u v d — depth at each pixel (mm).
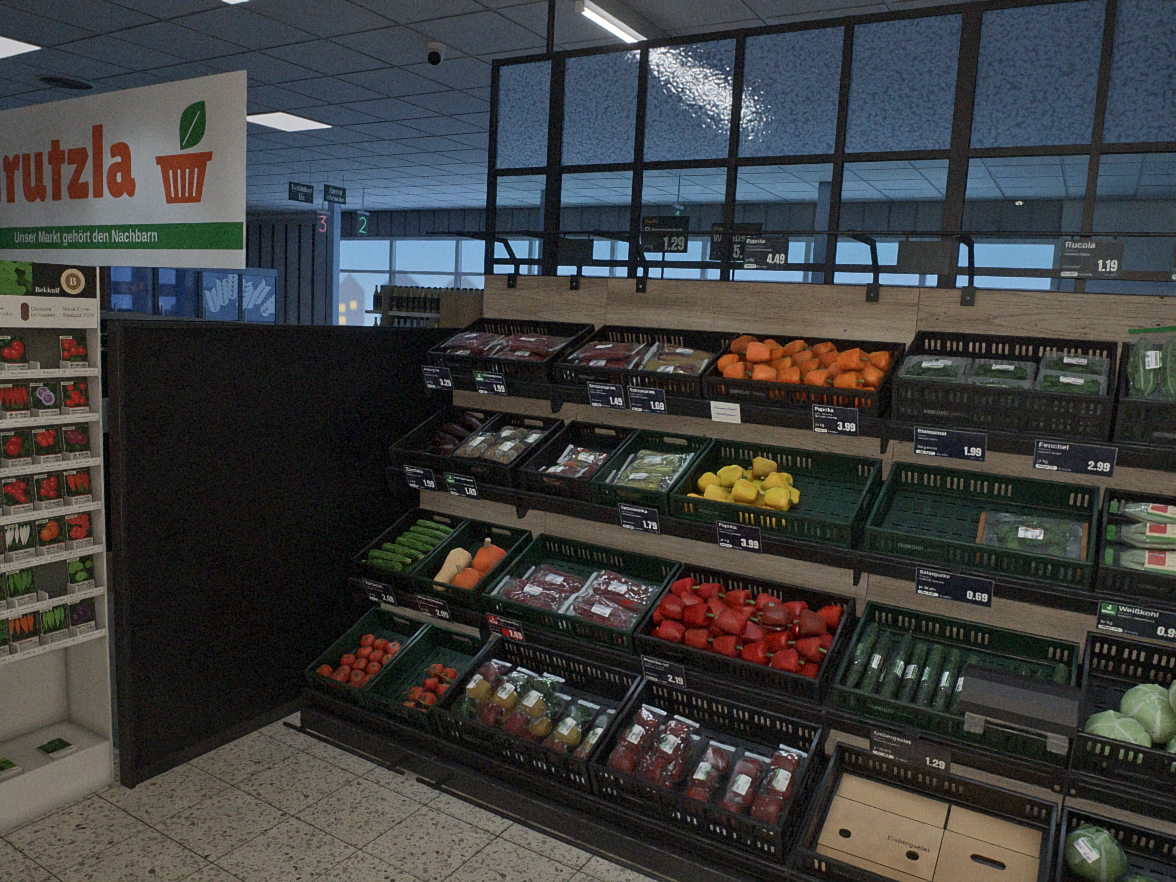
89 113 3545
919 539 2461
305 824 2704
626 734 2662
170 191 3311
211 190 3185
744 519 2758
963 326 2917
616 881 2514
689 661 2683
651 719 2715
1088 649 2323
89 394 2700
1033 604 2525
